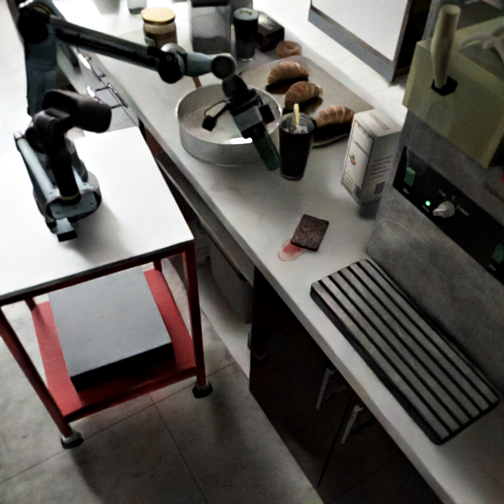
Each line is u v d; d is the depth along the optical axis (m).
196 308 1.492
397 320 1.050
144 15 1.540
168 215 1.321
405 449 0.913
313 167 1.344
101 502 1.678
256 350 1.572
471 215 0.819
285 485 1.739
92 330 1.704
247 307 1.888
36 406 1.869
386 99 3.217
